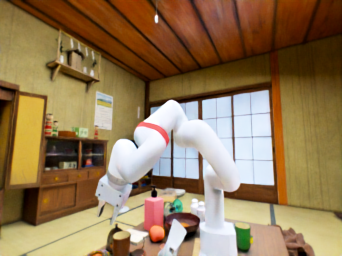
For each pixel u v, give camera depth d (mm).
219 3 2020
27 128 1733
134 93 3894
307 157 2553
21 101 1720
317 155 2499
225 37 2621
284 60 2830
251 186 2909
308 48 2683
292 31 2477
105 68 3197
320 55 2600
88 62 2885
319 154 2489
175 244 630
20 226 1834
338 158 2384
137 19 2273
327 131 2470
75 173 2249
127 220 2018
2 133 1743
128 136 3657
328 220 2062
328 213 2301
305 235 1681
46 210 1954
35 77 2196
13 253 1345
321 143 2490
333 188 2378
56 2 2017
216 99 3415
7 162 1639
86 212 2269
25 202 2012
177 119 622
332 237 1645
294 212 2327
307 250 1276
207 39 2672
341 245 1501
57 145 2380
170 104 621
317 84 2582
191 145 577
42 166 1919
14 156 1654
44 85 2283
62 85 2489
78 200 2272
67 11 2145
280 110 2787
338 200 2341
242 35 2571
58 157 2385
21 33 2088
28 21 2158
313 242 1551
